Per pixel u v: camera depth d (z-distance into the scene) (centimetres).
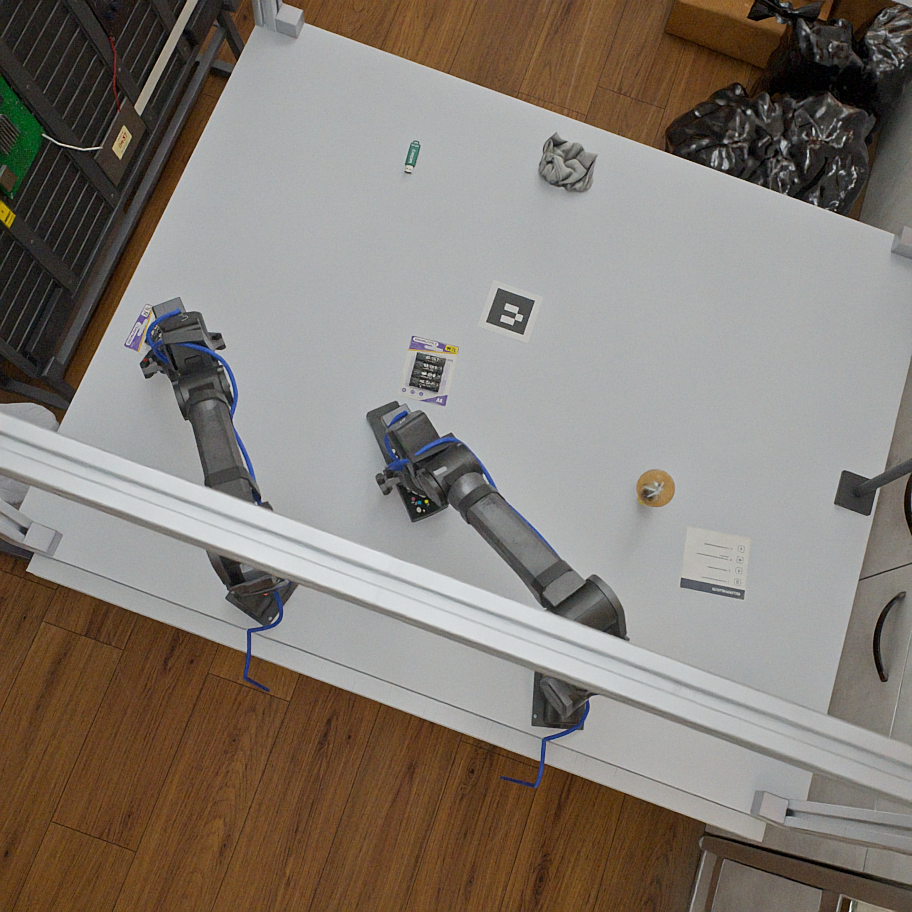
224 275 172.6
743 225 183.2
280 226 175.8
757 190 185.3
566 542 165.1
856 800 163.4
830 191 239.7
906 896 141.4
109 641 229.5
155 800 221.5
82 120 204.9
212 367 138.6
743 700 77.4
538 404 171.0
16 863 216.0
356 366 170.2
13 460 77.7
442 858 223.1
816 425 174.1
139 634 230.4
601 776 156.2
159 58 222.0
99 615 230.8
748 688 77.6
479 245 177.9
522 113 185.6
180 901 216.6
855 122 239.1
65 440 78.4
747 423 173.1
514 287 176.3
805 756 76.6
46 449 78.3
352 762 226.8
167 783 222.6
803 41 250.9
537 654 77.0
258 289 172.4
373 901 219.7
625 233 180.8
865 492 166.8
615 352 174.6
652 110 277.8
